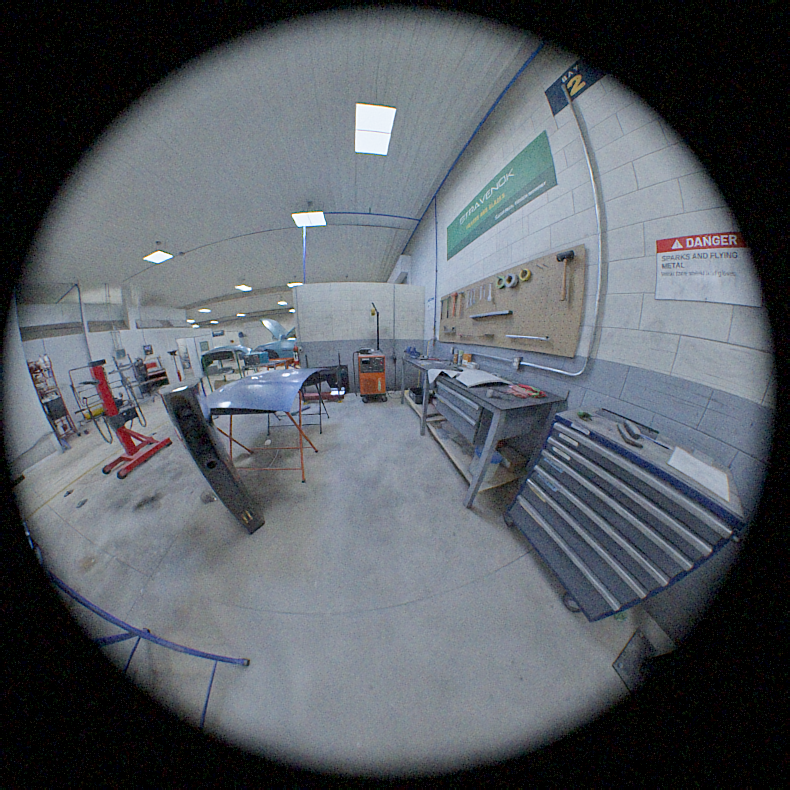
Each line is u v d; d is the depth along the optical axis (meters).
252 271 4.524
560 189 0.492
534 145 0.435
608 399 0.586
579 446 0.469
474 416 1.008
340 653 0.304
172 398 0.441
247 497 0.787
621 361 0.502
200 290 4.676
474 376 1.192
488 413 0.950
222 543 0.658
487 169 0.936
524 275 1.020
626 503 0.254
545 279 0.857
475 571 0.640
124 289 1.925
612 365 0.553
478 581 0.585
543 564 0.566
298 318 2.873
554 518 0.522
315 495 1.177
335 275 6.240
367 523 0.981
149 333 3.181
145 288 2.672
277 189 1.639
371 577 0.655
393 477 1.401
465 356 1.920
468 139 0.914
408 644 0.350
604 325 0.565
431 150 1.175
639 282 0.327
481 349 1.744
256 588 0.493
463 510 1.044
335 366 3.249
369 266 5.534
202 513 0.796
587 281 0.596
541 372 1.048
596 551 0.295
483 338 1.659
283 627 0.360
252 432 1.981
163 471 1.011
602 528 0.298
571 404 0.822
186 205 1.132
